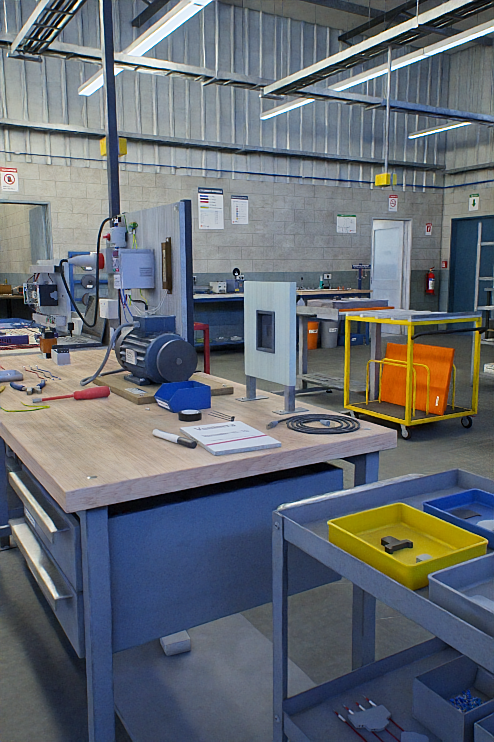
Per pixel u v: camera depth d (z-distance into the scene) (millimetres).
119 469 1171
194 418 1532
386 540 1008
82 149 8442
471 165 11318
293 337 1588
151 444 1335
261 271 10089
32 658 2110
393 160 10791
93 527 1120
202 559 1294
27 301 3833
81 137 8417
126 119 8690
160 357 1800
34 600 2473
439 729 1088
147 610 1244
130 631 1231
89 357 2662
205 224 9486
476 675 1216
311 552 988
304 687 1661
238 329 10008
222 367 8209
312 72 5456
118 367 2386
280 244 10207
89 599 1135
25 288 3845
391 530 1068
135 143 8794
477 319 4868
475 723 1019
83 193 8519
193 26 9012
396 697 1191
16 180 8076
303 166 10242
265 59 9653
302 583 1438
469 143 11320
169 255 2255
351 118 10567
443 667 1167
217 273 9694
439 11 4269
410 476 1308
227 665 1753
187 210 2193
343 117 10519
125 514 1198
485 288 10554
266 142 9841
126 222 2606
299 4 9265
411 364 4566
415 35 4659
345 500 1146
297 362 8595
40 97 8102
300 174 10216
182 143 8944
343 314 5228
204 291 9318
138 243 2513
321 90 6437
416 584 876
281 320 1606
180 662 1768
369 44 4847
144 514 1214
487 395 6308
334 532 1002
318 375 6160
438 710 1086
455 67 11457
